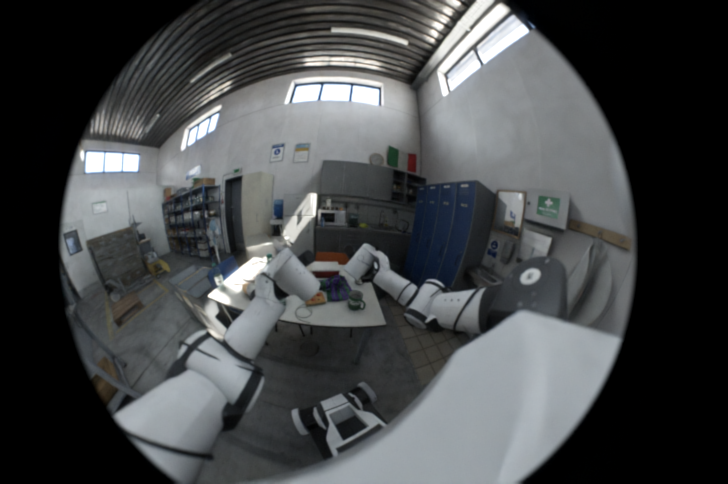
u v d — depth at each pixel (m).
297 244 2.133
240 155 1.839
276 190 2.301
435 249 1.446
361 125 1.897
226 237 2.523
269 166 2.084
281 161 2.082
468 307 0.144
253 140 1.757
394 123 1.863
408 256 2.173
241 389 0.061
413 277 1.942
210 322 0.649
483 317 0.106
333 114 1.754
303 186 2.335
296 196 1.857
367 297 0.801
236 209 2.541
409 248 2.153
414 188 2.419
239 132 1.567
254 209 1.938
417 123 1.822
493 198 0.745
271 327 0.179
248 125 1.546
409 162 2.216
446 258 1.226
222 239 2.502
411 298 0.319
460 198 0.960
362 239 2.193
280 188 2.297
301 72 1.044
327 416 0.179
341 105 1.658
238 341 0.117
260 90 1.107
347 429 0.132
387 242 2.237
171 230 1.553
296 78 1.132
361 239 2.192
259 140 1.790
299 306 0.652
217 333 0.734
